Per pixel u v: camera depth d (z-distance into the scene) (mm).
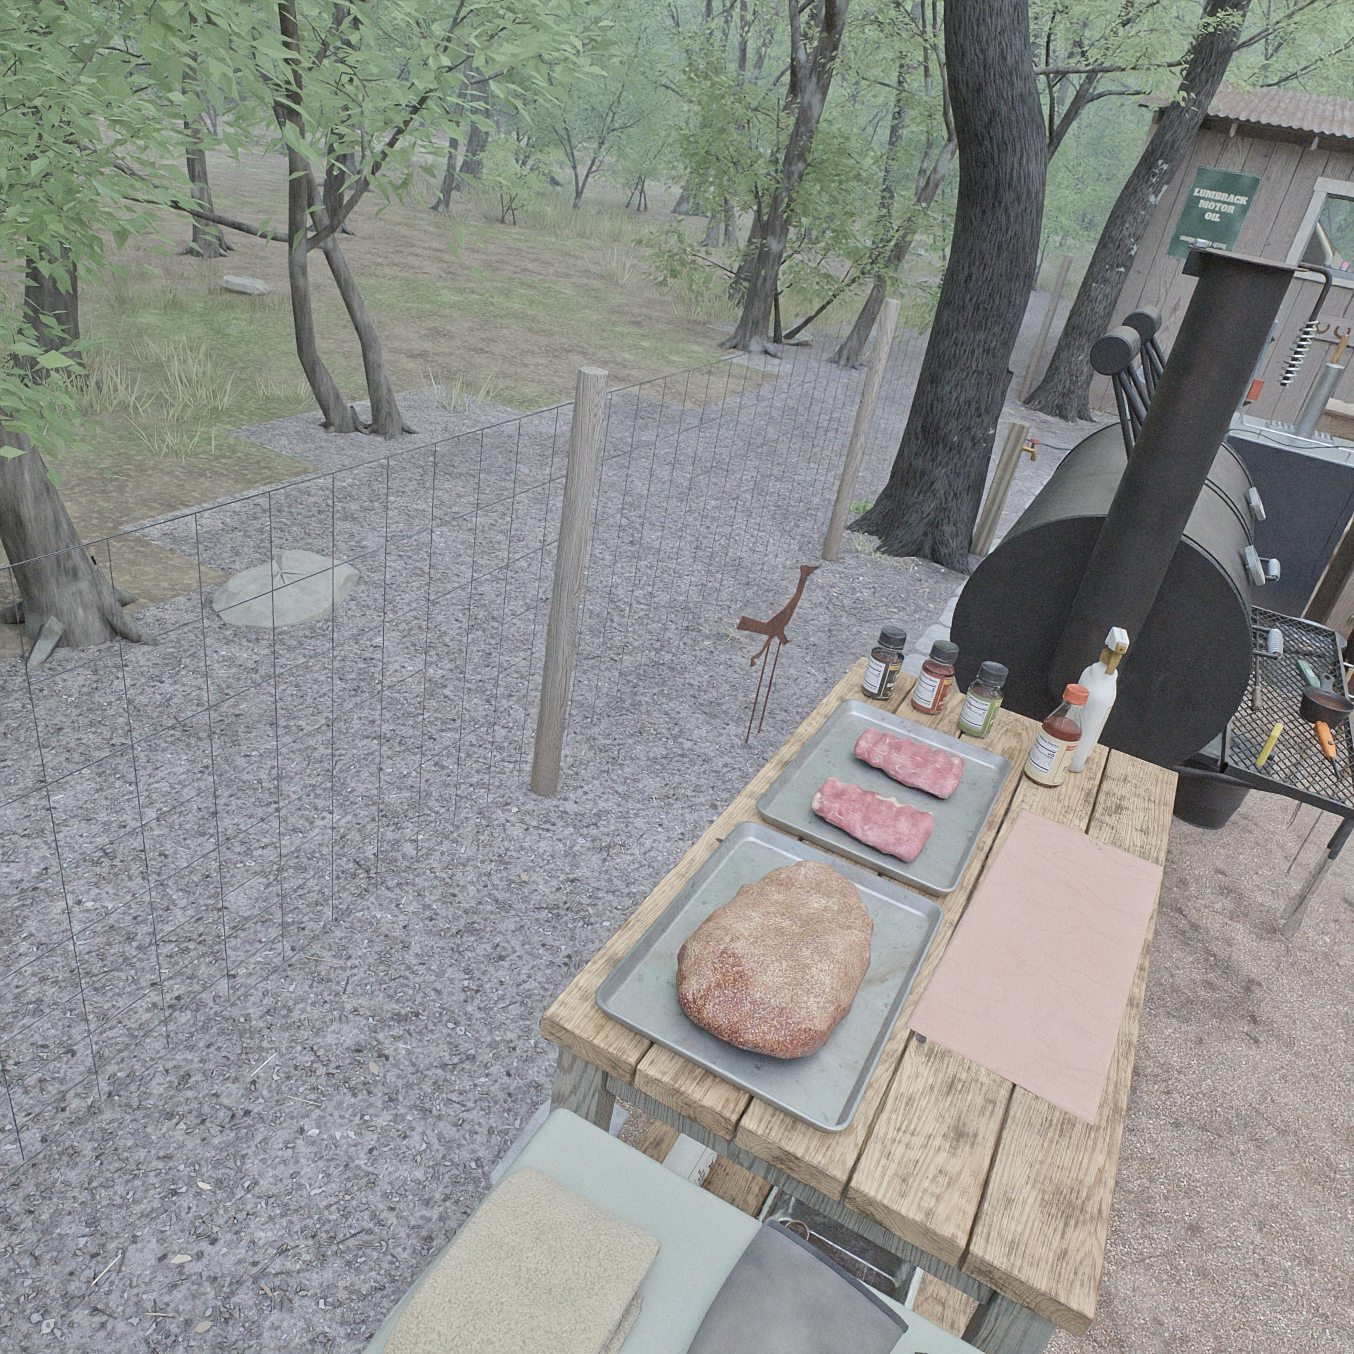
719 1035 1219
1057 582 2253
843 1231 1760
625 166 17979
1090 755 1927
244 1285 1780
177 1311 1728
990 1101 1235
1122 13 10325
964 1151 1168
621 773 3282
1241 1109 2484
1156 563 1976
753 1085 1168
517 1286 890
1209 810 3503
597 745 3398
